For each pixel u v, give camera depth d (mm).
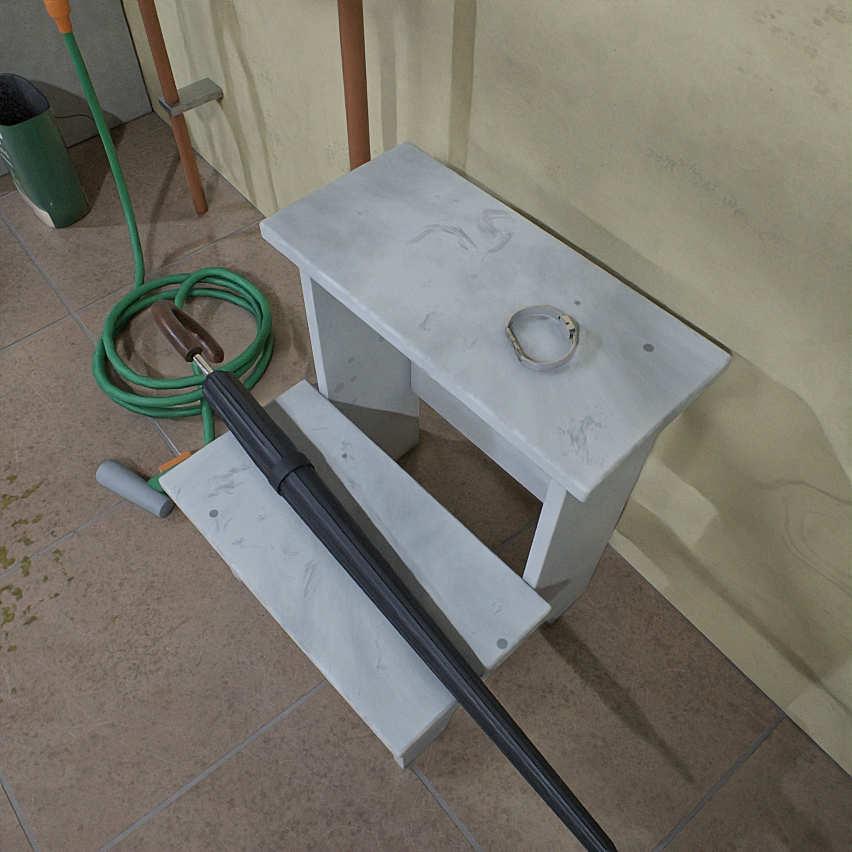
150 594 1034
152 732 931
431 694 716
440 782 902
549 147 752
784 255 603
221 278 1330
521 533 1092
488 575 785
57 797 887
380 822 877
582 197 754
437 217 720
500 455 958
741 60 543
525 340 634
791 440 702
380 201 733
